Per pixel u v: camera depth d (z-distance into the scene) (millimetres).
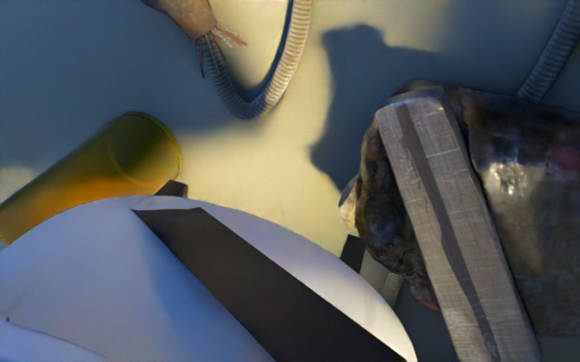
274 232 85
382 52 159
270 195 206
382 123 125
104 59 201
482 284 140
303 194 200
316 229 207
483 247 134
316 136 184
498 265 135
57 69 212
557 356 197
